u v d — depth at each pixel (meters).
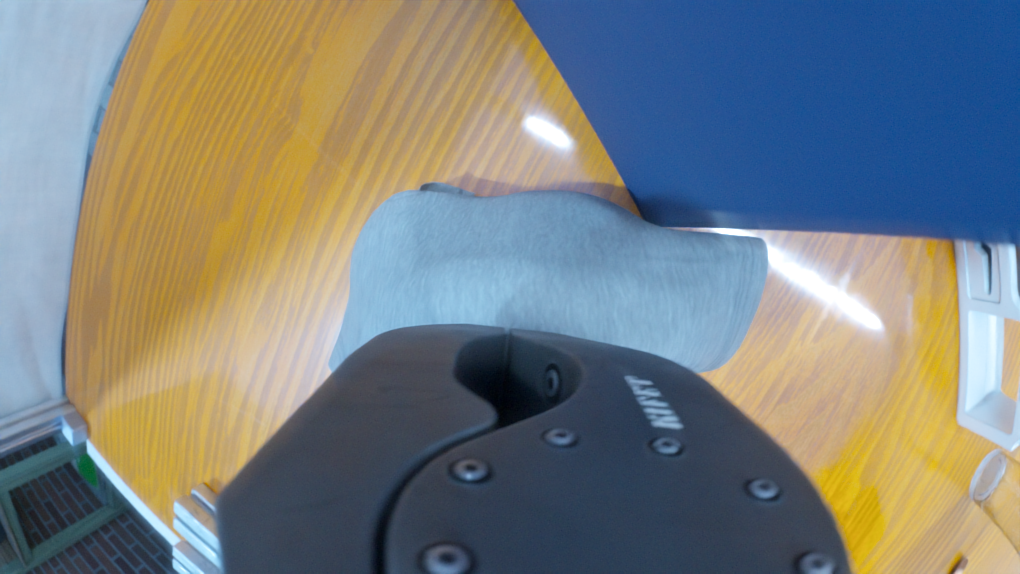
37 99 0.233
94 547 1.160
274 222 0.282
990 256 0.174
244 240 0.288
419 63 0.253
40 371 0.336
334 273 0.278
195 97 0.285
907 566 0.226
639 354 0.091
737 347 0.183
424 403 0.055
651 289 0.154
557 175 0.247
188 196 0.295
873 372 0.224
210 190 0.290
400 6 0.250
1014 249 0.145
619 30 0.092
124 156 0.308
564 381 0.086
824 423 0.233
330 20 0.259
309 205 0.276
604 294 0.151
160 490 0.349
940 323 0.210
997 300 0.165
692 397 0.066
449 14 0.246
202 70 0.282
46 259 0.304
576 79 0.199
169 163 0.296
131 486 0.362
